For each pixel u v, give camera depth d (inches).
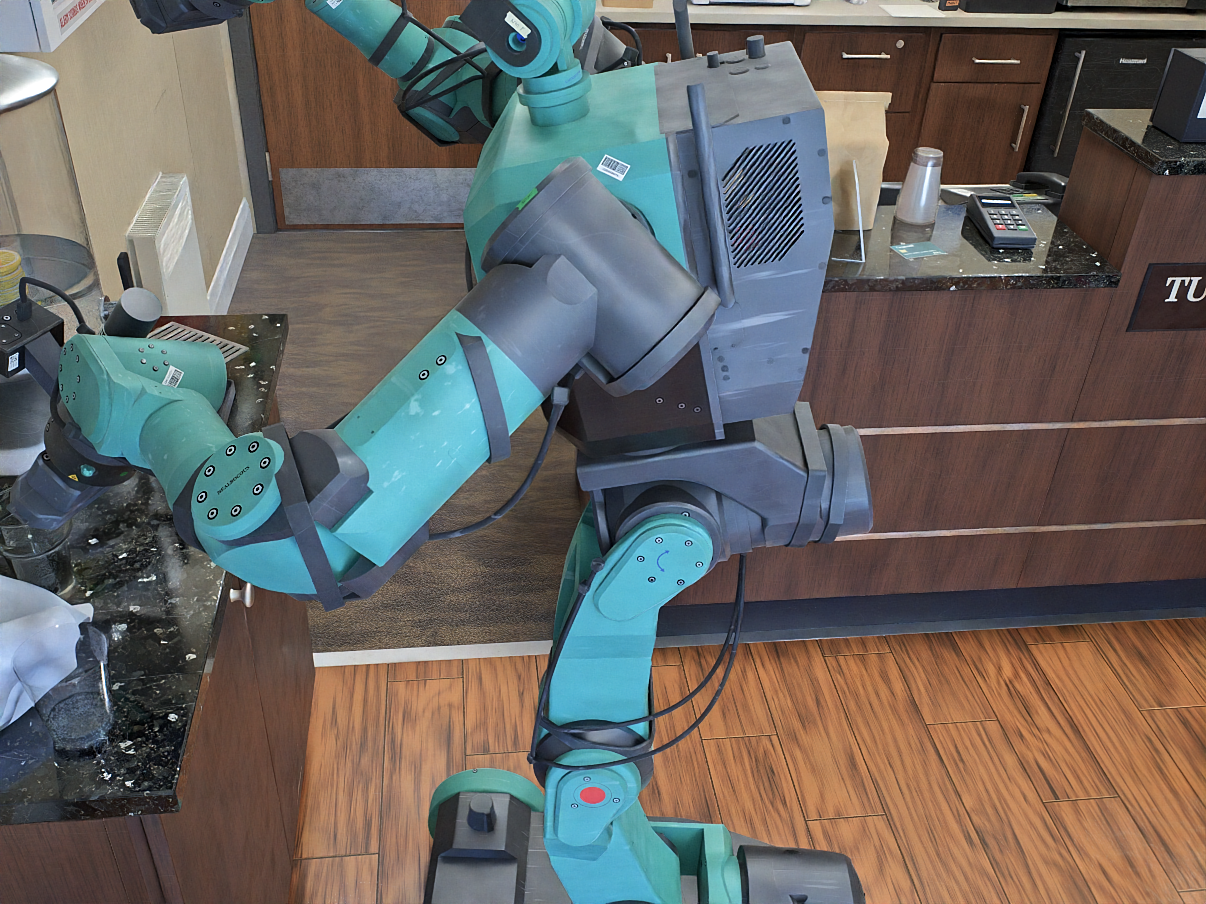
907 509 89.78
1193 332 83.40
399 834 77.77
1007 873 77.22
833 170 80.28
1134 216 77.77
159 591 47.55
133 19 104.96
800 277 36.65
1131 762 85.88
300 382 126.84
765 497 43.31
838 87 139.49
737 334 37.82
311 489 28.49
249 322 67.53
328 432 29.69
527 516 108.14
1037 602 98.29
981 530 91.77
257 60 147.19
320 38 146.60
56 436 38.36
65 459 38.59
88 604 46.57
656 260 30.08
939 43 138.33
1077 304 80.77
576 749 50.60
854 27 136.30
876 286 77.02
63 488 39.66
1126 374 84.84
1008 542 93.16
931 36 138.06
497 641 93.85
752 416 40.64
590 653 48.43
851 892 59.77
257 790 60.11
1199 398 87.01
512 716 87.10
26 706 41.12
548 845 54.82
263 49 146.51
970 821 80.77
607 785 50.69
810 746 85.86
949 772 84.36
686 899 67.01
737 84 36.96
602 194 30.09
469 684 89.69
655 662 92.59
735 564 90.87
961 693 91.14
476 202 35.47
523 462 115.63
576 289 29.56
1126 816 81.65
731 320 37.52
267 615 64.88
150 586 47.79
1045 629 97.92
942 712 89.33
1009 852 78.65
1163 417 87.64
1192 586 99.53
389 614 96.01
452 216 162.47
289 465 28.91
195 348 37.81
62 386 36.27
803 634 96.05
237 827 54.72
